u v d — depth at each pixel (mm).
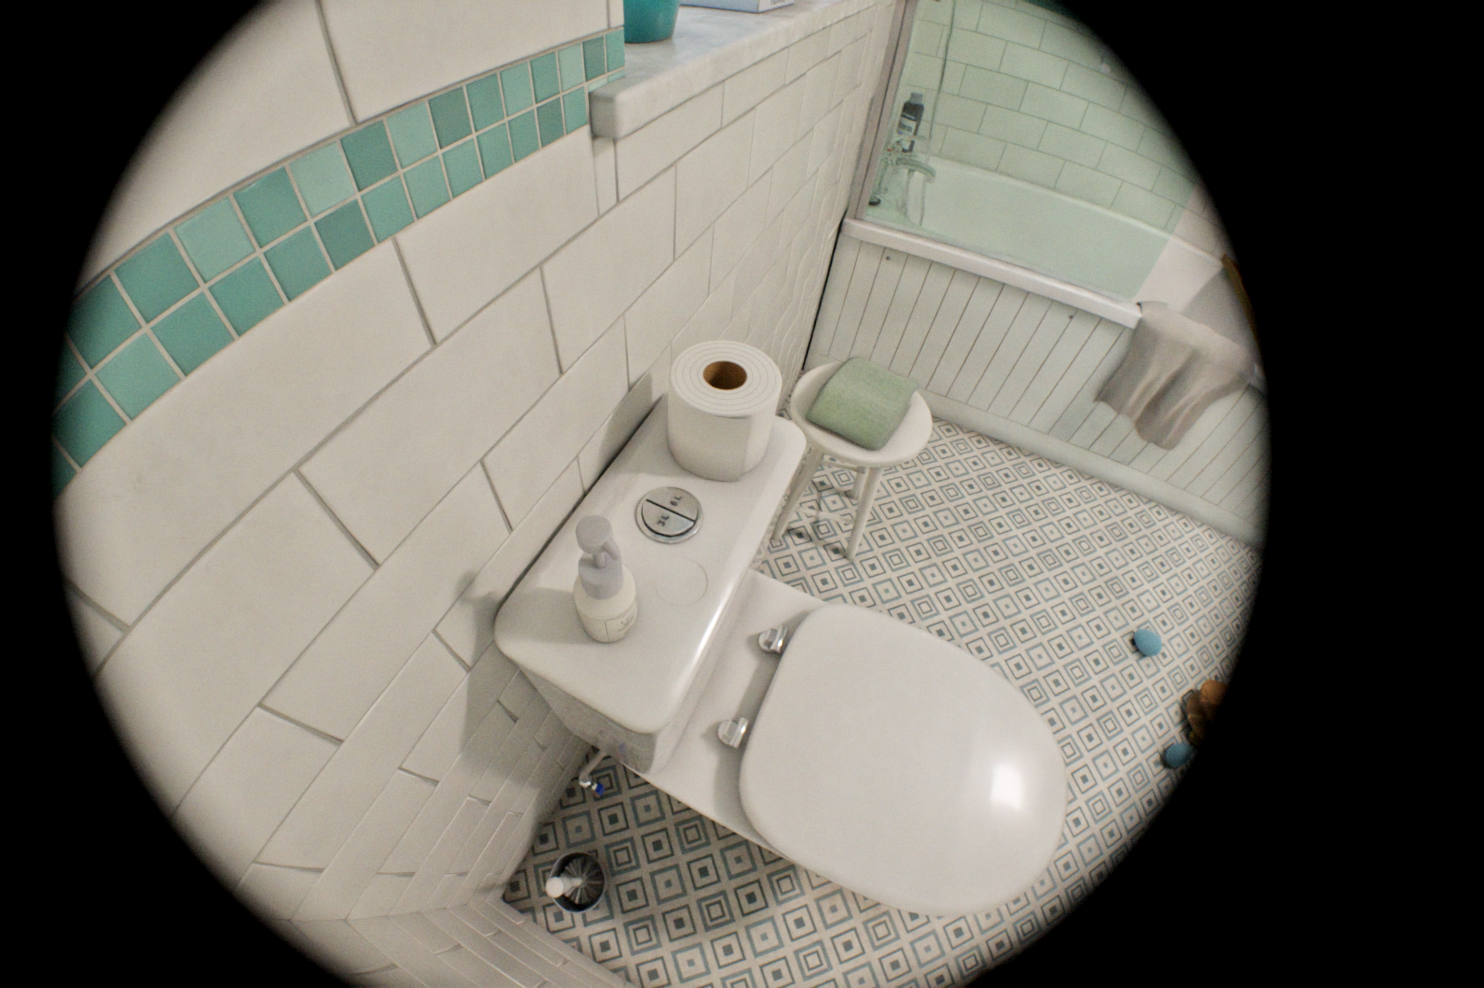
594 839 974
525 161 305
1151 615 1238
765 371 523
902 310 1499
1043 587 1303
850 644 763
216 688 239
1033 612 1261
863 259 1452
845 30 783
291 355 222
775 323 1129
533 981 572
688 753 715
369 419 276
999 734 674
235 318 193
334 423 257
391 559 332
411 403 299
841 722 693
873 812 622
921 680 727
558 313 397
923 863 582
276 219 192
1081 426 1449
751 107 576
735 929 875
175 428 186
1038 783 631
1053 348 1345
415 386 297
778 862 946
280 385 222
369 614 331
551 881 644
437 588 390
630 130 349
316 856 357
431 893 592
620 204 417
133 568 184
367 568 315
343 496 278
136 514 180
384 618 346
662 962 841
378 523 310
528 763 747
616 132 342
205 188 163
